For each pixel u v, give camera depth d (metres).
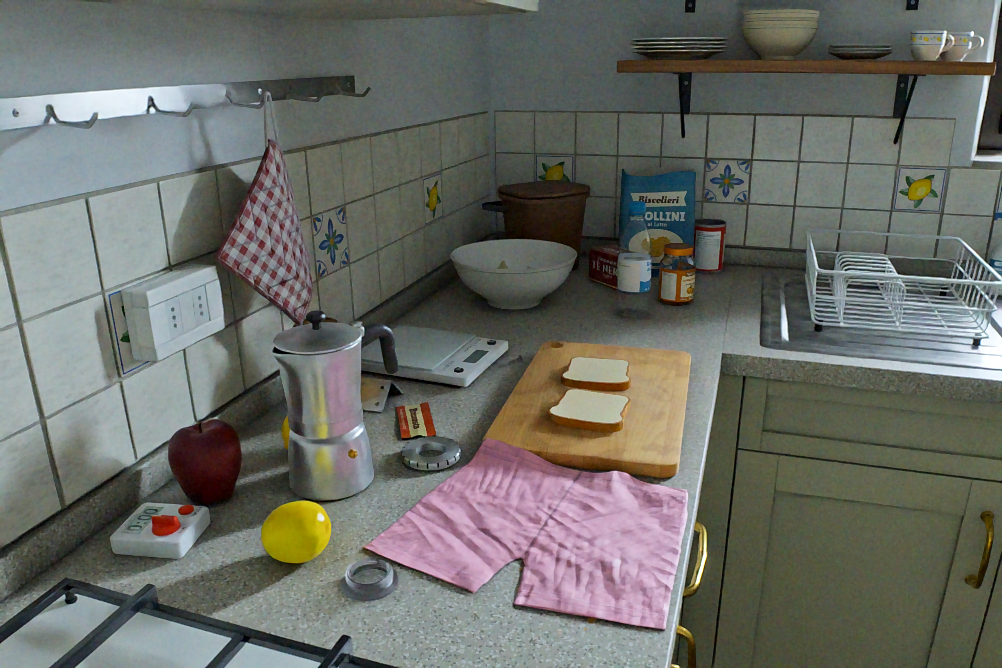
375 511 0.829
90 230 0.760
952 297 1.454
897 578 1.322
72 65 0.728
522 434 0.957
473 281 1.442
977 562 1.258
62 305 0.740
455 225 1.704
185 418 0.921
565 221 1.691
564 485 0.870
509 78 1.836
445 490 0.863
